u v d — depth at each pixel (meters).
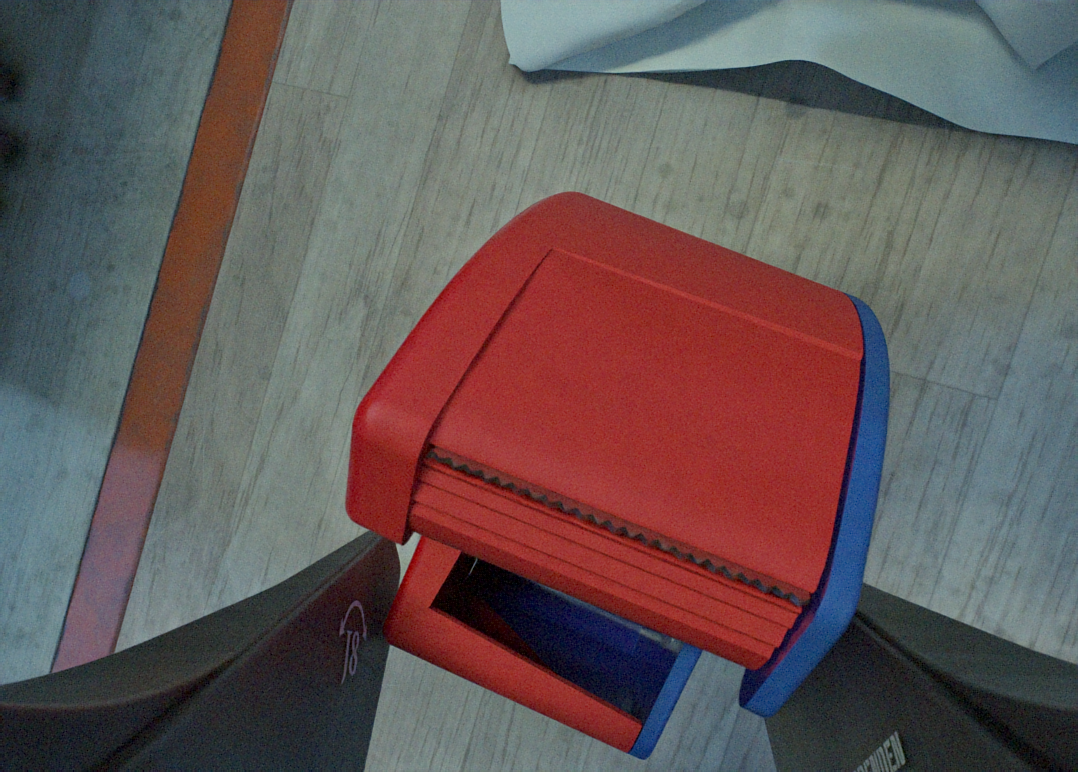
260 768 0.085
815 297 0.100
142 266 0.415
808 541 0.070
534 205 0.102
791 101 0.289
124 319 0.417
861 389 0.083
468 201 0.330
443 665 0.128
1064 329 0.257
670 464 0.073
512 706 0.314
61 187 0.437
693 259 0.100
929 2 0.271
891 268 0.275
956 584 0.264
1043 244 0.260
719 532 0.070
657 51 0.302
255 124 0.394
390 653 0.333
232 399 0.366
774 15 0.274
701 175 0.298
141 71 0.421
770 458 0.075
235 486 0.363
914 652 0.078
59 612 0.423
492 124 0.328
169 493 0.376
